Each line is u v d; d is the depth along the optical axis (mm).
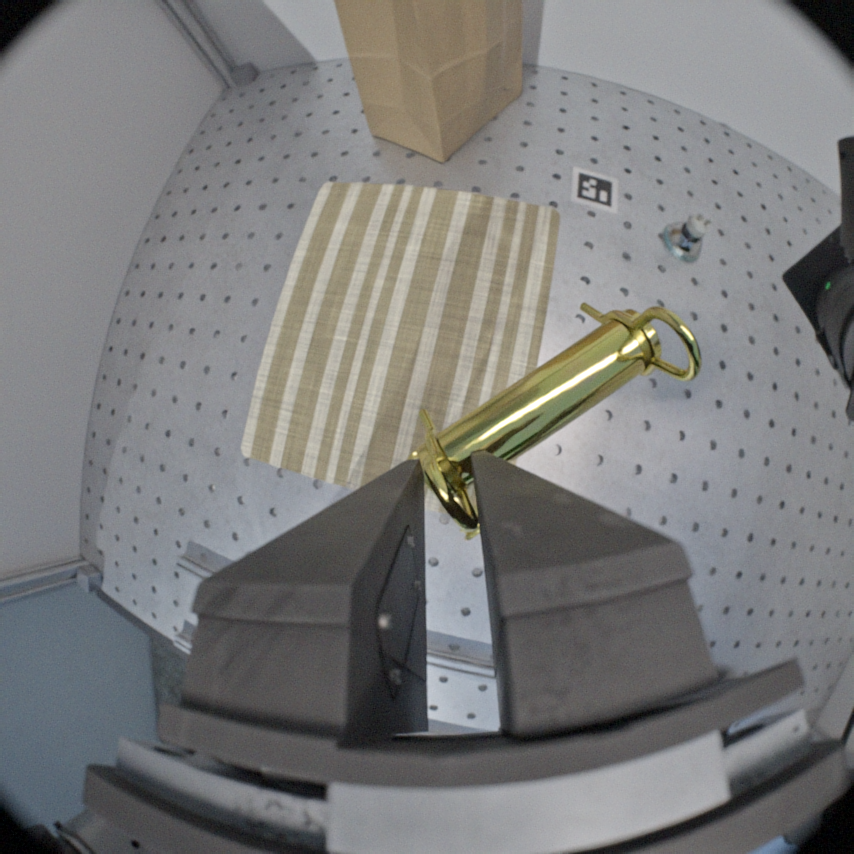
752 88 257
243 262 453
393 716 51
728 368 360
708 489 359
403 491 90
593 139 402
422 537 112
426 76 274
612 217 388
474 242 408
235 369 445
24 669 603
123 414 474
